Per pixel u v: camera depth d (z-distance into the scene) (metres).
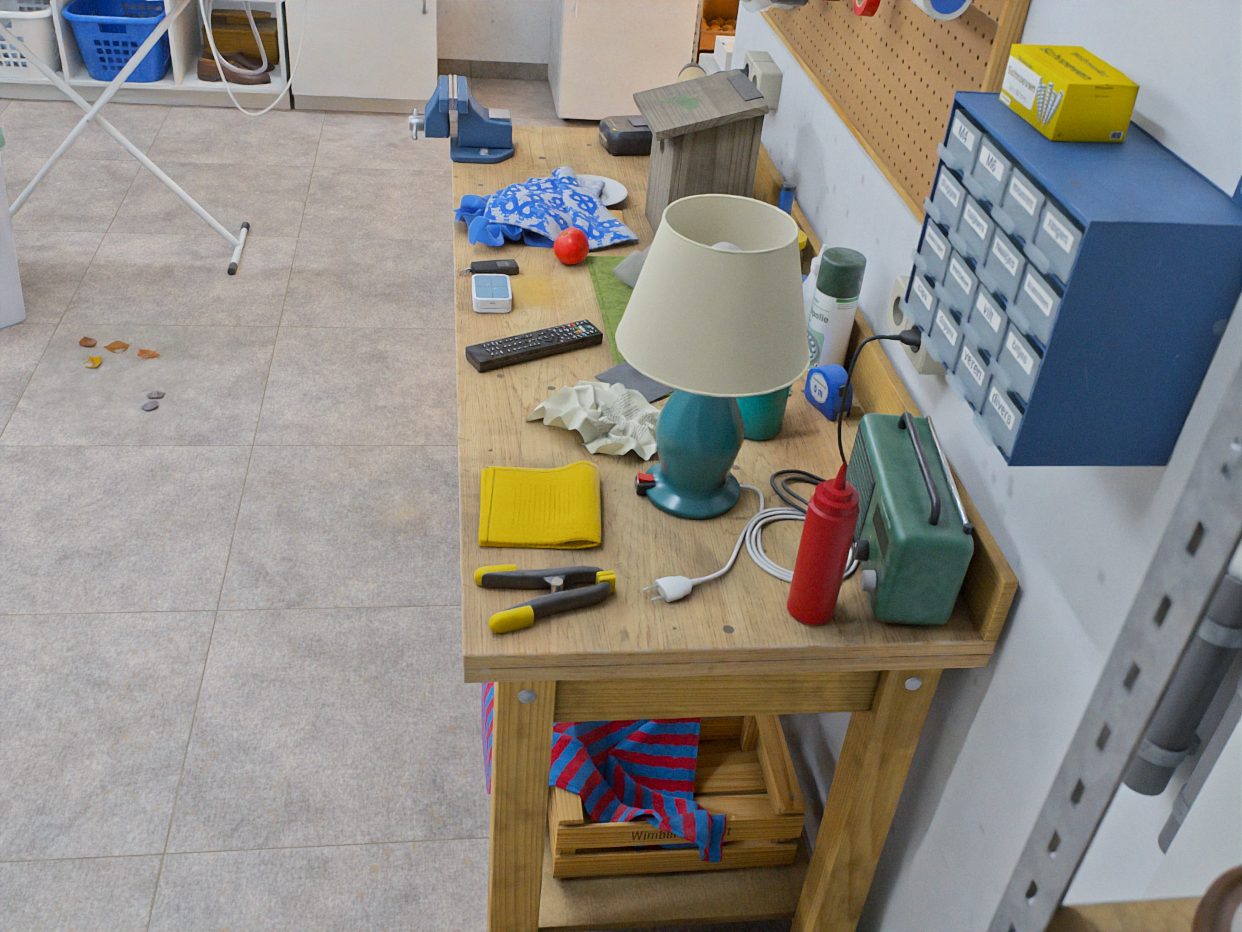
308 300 3.710
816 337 1.756
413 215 4.279
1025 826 1.328
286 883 2.049
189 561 2.692
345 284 3.815
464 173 2.337
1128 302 0.958
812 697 1.481
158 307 3.598
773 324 1.319
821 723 2.043
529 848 1.555
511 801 1.496
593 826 1.775
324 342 3.514
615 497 1.525
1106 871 1.166
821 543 1.291
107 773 2.203
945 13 1.299
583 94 5.047
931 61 1.518
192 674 2.418
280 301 3.690
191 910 1.993
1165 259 0.939
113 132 3.652
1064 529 1.243
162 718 2.319
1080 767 0.551
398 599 2.648
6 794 2.148
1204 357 1.000
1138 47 1.108
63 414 3.110
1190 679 0.964
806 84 2.114
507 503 1.476
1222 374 0.990
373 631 2.560
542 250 2.088
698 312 1.302
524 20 5.437
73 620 2.512
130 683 2.384
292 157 4.614
